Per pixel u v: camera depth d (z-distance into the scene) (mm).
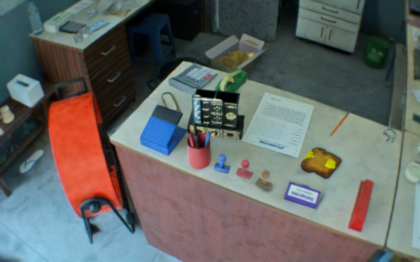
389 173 1141
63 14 2204
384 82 2930
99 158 1543
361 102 2735
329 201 1077
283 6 3936
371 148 1227
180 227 1540
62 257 1847
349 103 2727
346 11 2883
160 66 2840
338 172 1157
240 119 1275
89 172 1539
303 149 1235
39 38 2122
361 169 1160
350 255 1075
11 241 1897
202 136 1174
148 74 3032
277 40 3394
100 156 1544
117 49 2318
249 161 1204
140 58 2963
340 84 2901
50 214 2054
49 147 2458
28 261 1810
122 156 1357
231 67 3047
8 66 2142
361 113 2642
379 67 3071
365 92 2827
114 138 1292
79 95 1807
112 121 2633
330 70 3043
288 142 1258
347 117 1345
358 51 3284
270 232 1208
